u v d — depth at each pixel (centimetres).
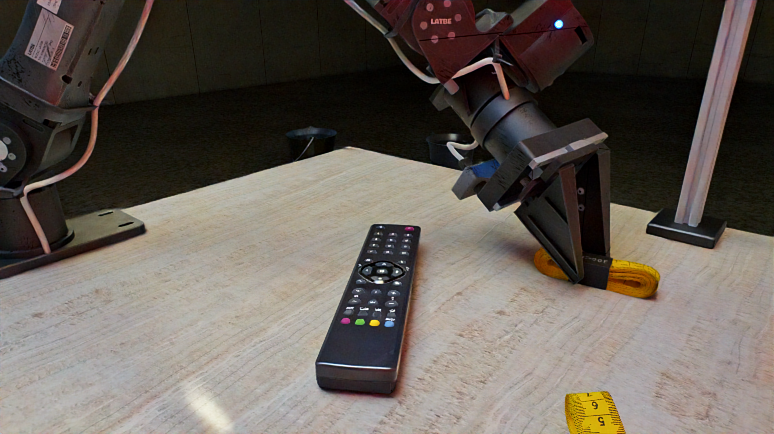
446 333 37.3
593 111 498.3
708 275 45.0
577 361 34.3
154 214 59.6
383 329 34.2
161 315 39.9
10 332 38.2
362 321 35.0
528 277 44.9
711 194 278.1
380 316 35.7
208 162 346.4
